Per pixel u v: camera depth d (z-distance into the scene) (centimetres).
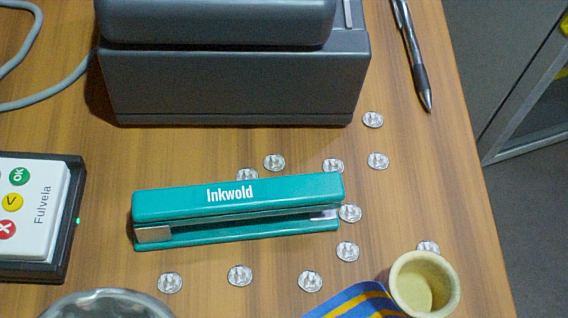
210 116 47.5
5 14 53.8
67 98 49.8
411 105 51.6
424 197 47.3
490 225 46.4
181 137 48.6
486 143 147.2
